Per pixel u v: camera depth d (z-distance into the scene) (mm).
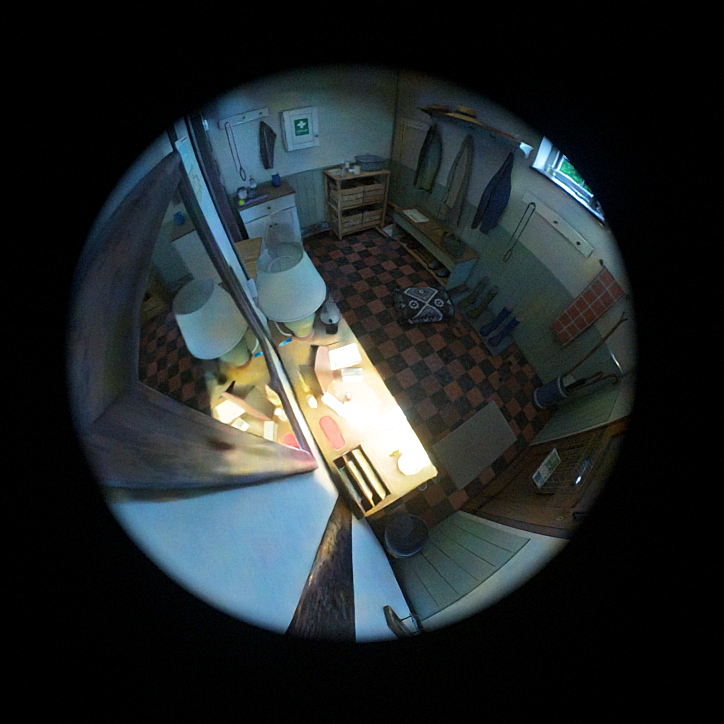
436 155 1743
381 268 2567
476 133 1228
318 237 2867
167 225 188
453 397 1855
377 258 2653
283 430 452
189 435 113
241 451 168
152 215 137
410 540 1253
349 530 535
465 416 1773
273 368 720
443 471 1570
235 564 98
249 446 207
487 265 2039
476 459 1590
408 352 2058
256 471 176
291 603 110
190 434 114
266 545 150
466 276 2350
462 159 1477
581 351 1339
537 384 1884
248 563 111
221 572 81
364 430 970
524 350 2008
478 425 1723
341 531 440
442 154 1726
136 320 96
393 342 2106
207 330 247
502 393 1857
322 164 2159
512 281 1832
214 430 152
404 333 2154
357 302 2324
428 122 1563
